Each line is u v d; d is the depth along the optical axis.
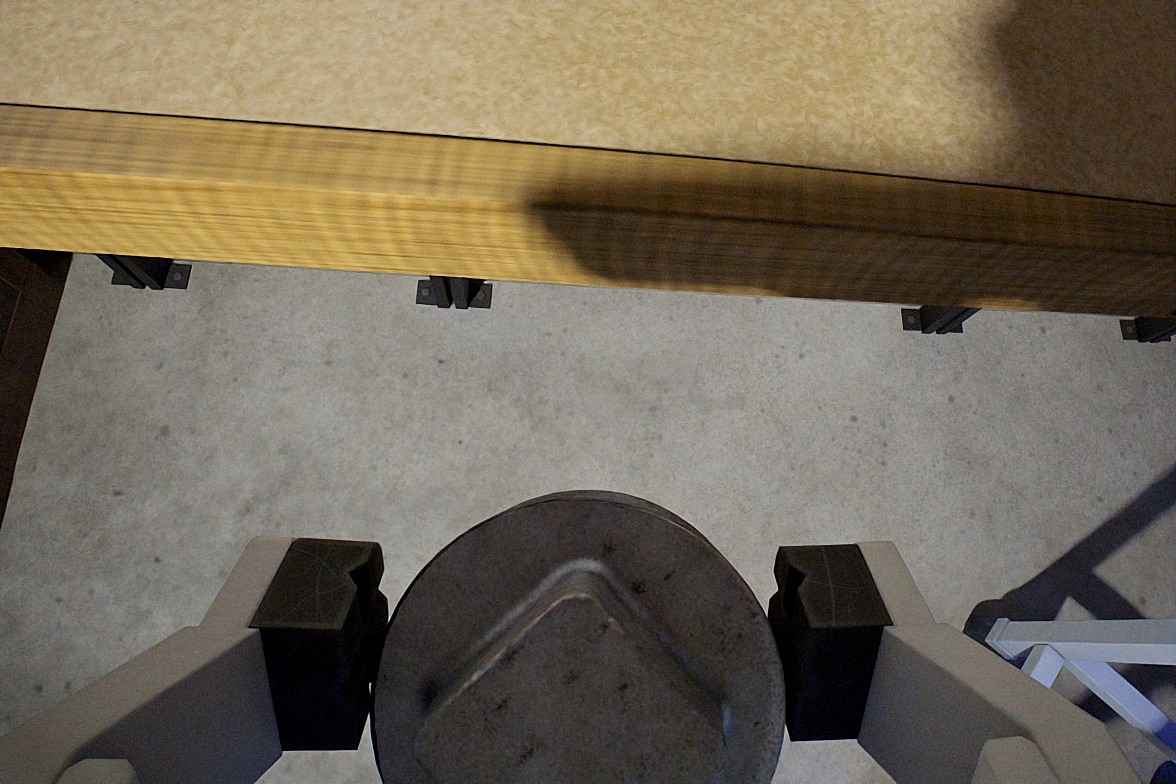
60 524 0.894
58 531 0.890
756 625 0.093
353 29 0.197
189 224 0.193
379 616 0.095
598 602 0.081
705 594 0.094
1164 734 0.874
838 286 0.239
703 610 0.093
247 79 0.186
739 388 1.148
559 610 0.080
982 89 0.232
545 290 1.144
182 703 0.070
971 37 0.240
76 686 0.835
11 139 0.167
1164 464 1.245
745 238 0.208
